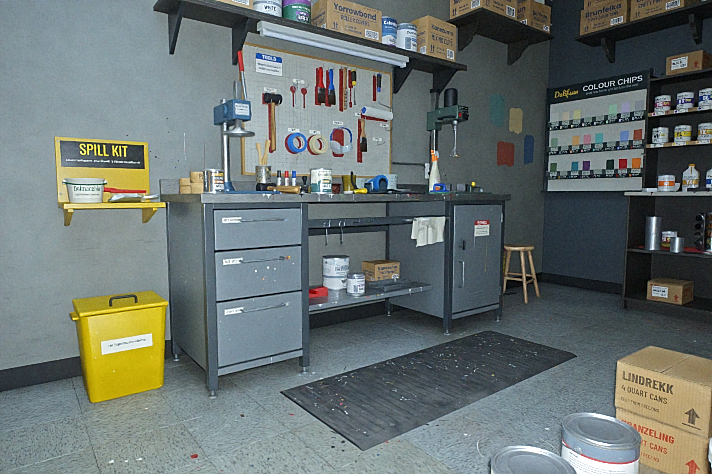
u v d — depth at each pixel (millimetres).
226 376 2192
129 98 2236
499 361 2356
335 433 1664
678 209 3570
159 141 2334
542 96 4369
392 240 3205
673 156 3577
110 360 1914
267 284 2061
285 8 2537
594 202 4121
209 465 1465
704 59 3223
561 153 4287
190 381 2130
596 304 3629
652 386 1232
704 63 3228
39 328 2080
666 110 3429
